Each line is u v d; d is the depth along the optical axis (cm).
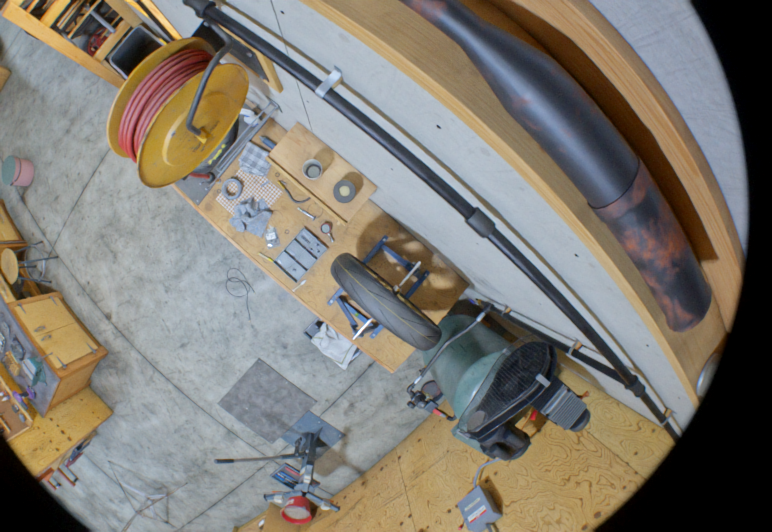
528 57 31.7
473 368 165.8
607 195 32.8
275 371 282.9
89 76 292.2
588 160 32.2
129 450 279.4
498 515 125.9
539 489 123.3
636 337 51.5
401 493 212.9
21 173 267.0
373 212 200.0
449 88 40.6
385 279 198.8
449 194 61.7
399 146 62.0
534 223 54.2
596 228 40.1
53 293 273.8
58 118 290.9
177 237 287.2
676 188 36.8
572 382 168.6
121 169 289.0
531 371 133.7
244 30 62.7
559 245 52.6
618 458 96.4
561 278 64.6
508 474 152.0
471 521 130.5
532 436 162.8
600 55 33.4
